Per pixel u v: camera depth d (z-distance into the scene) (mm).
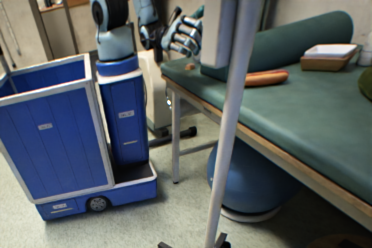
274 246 1091
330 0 960
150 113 1782
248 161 968
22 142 1073
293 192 1018
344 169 453
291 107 633
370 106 571
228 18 388
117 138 1262
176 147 1343
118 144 1286
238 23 386
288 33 808
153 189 1346
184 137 1908
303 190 1296
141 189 1337
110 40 1005
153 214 1369
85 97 973
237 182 1020
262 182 973
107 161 1186
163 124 1809
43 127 1039
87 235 1345
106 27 987
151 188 1340
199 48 771
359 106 579
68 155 1143
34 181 1224
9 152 1102
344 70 734
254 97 713
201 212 1315
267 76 733
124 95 1115
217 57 424
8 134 1044
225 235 1034
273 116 617
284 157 586
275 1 1188
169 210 1369
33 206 1622
